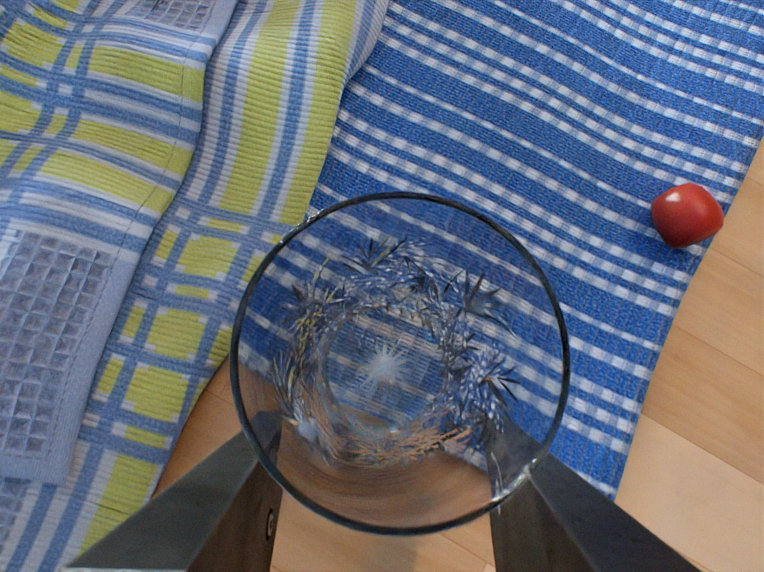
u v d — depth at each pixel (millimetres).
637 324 228
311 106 216
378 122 242
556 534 103
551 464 131
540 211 238
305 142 218
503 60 253
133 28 209
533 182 240
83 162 197
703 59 260
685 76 257
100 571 79
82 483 187
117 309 191
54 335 181
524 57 254
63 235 186
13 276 178
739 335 234
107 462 188
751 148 250
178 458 208
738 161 248
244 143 220
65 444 181
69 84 204
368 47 230
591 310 229
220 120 217
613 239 237
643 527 100
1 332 173
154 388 192
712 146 248
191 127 213
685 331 233
